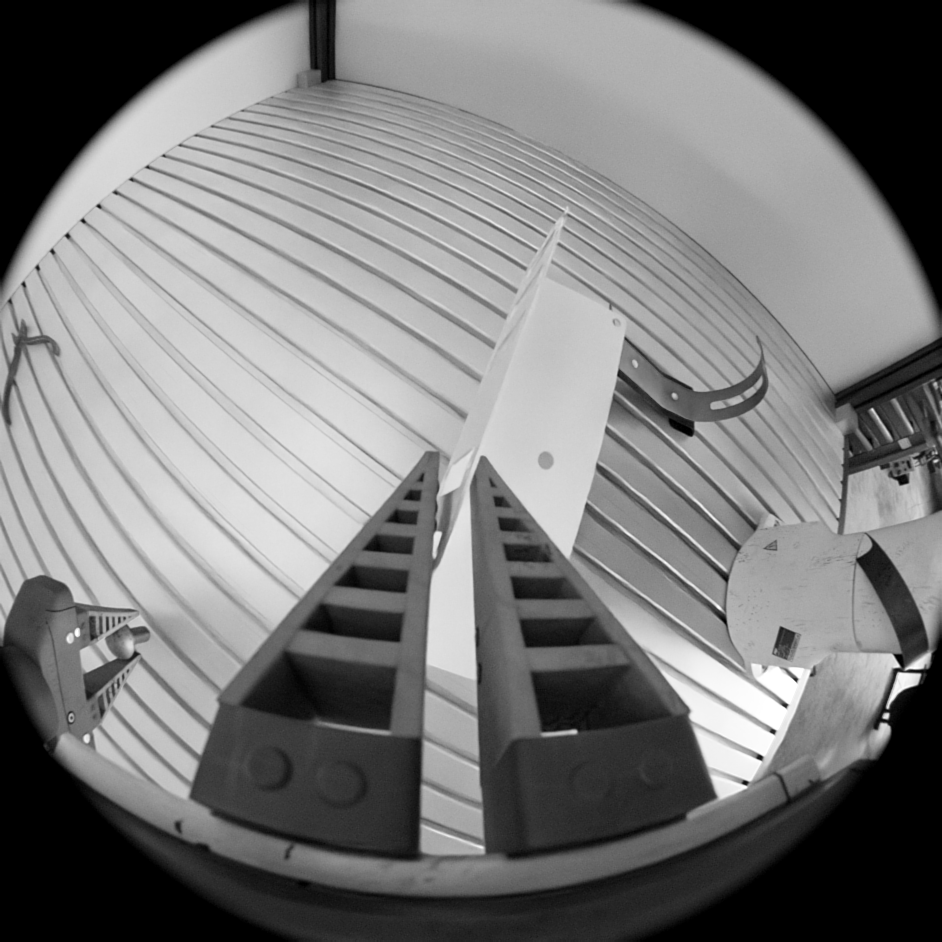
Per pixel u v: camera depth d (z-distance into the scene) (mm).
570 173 432
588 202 414
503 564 59
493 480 89
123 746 166
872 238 216
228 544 238
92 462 224
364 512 265
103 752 156
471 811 215
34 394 216
